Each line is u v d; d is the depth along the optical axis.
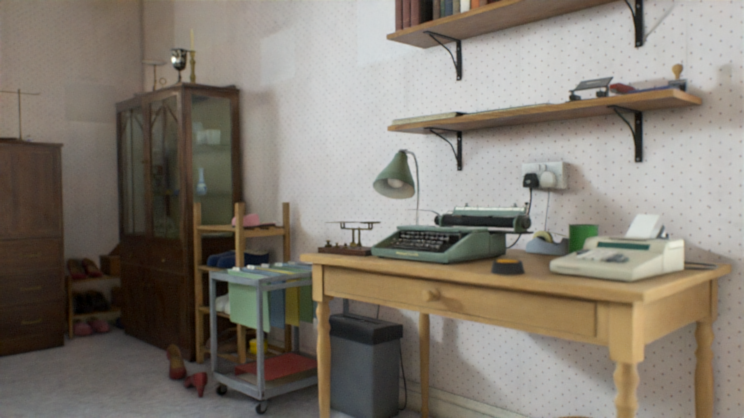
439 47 2.240
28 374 2.920
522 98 1.984
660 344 1.680
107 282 4.088
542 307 1.303
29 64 3.731
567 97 1.865
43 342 3.384
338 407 2.369
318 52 2.778
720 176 1.556
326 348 1.890
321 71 2.765
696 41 1.589
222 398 2.542
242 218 2.742
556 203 1.904
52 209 3.396
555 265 1.361
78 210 3.948
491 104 2.076
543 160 1.933
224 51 3.412
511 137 2.020
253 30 3.181
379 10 2.471
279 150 3.035
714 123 1.562
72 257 3.926
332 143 2.721
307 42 2.837
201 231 3.058
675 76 1.576
